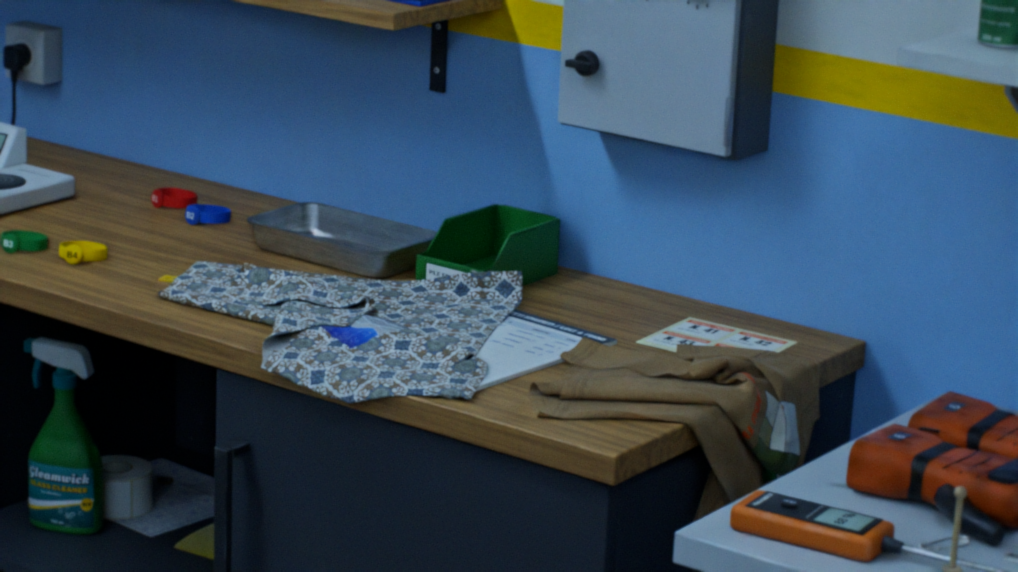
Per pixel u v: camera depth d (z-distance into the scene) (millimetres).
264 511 3078
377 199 3580
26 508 3632
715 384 2941
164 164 3816
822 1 3090
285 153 3666
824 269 3169
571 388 2887
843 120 3108
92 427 3747
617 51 3175
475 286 3241
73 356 3485
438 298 3238
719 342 3116
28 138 3964
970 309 3057
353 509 2989
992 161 2998
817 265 3174
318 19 3576
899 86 3052
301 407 3005
